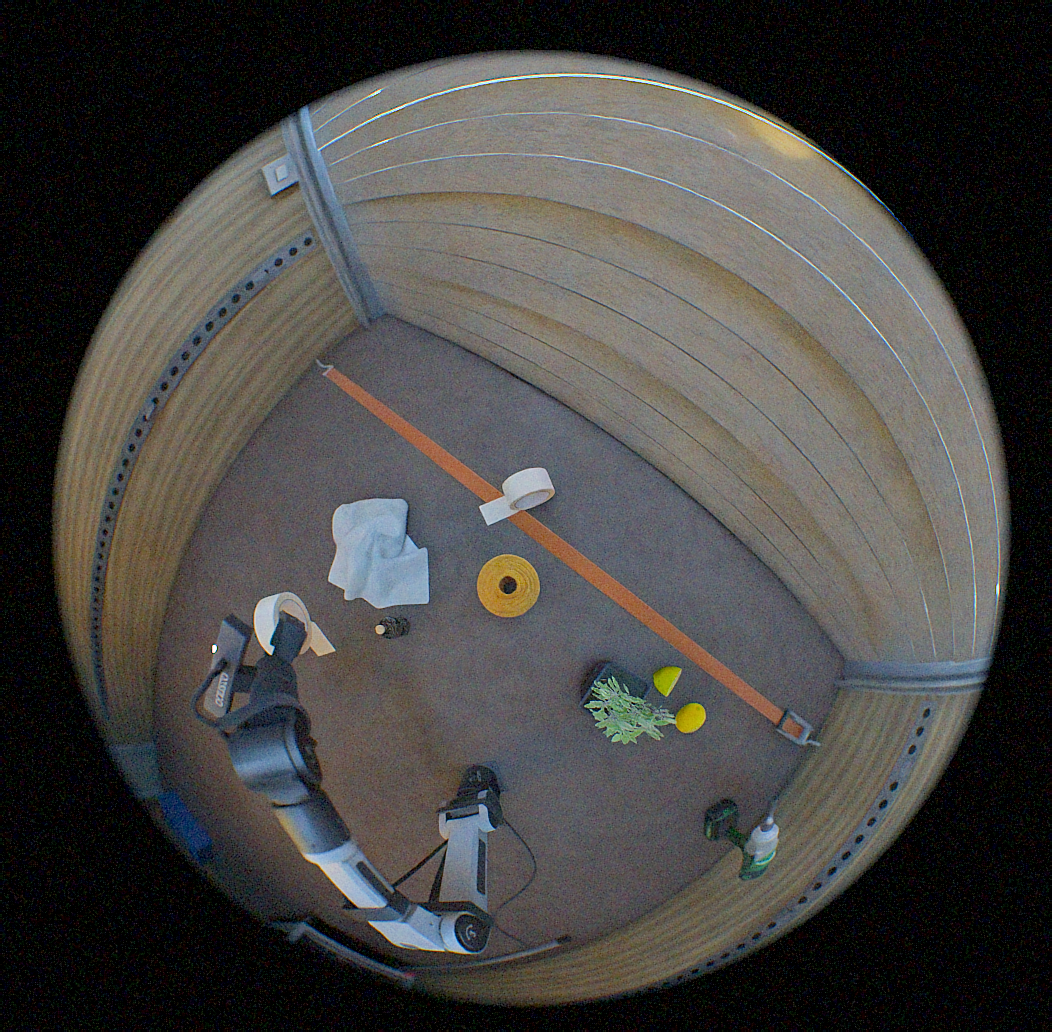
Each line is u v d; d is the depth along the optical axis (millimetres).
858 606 372
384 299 687
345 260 508
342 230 401
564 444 641
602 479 623
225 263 203
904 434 132
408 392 675
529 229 291
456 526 592
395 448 634
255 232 205
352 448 634
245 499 598
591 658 534
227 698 149
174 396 305
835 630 486
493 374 689
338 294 594
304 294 497
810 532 399
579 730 496
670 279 256
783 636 538
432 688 511
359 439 640
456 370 692
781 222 92
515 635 543
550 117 85
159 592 441
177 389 305
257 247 250
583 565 576
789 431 304
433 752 475
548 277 365
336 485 610
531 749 485
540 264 347
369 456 629
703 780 452
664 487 622
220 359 394
